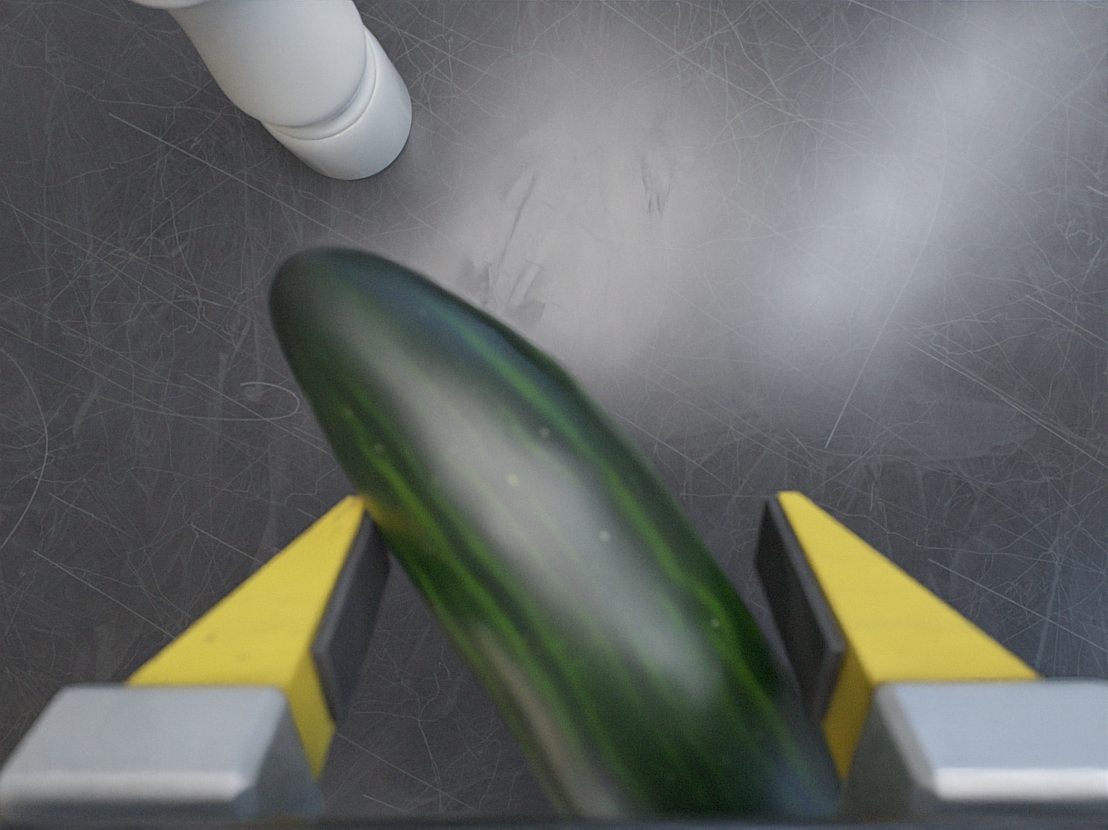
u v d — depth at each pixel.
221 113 0.303
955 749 0.061
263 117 0.232
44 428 0.313
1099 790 0.059
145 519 0.316
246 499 0.315
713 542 0.313
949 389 0.307
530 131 0.301
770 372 0.307
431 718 0.321
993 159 0.300
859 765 0.072
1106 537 0.311
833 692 0.081
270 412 0.312
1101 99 0.297
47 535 0.317
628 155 0.302
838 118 0.299
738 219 0.303
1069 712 0.064
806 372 0.307
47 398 0.313
